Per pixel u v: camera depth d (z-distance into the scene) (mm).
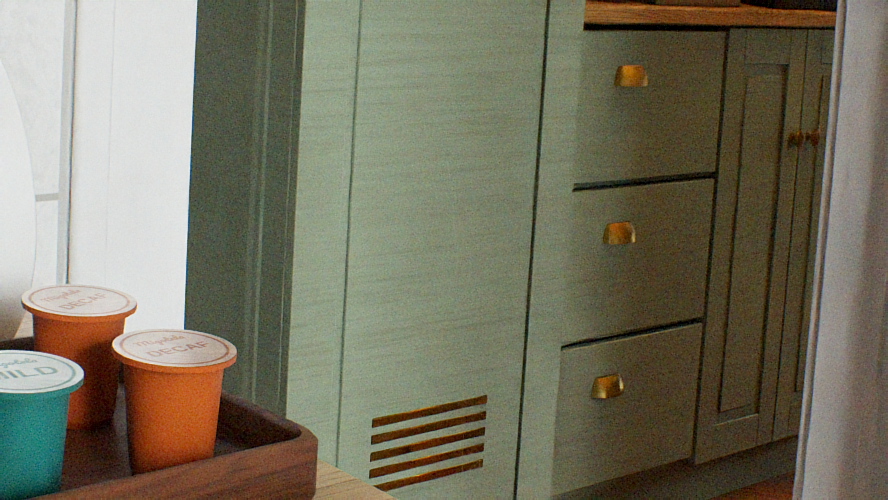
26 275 583
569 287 3211
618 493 3489
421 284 2689
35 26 851
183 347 491
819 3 3688
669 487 3610
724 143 3486
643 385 3416
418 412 2724
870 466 1591
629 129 3267
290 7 2465
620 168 3265
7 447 443
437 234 2698
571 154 2890
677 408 3509
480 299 2788
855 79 1586
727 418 3651
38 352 472
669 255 3413
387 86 2577
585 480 3331
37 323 520
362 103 2547
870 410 1580
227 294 2615
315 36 2462
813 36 3660
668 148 3361
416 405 2721
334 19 2482
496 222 2788
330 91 2497
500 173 2778
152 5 887
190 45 908
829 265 1620
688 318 3491
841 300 1612
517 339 2866
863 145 1583
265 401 2562
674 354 3474
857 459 1593
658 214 3369
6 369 454
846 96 1594
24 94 852
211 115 2621
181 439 481
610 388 3308
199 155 2651
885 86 1561
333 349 2576
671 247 3414
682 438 3537
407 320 2679
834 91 1610
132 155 892
